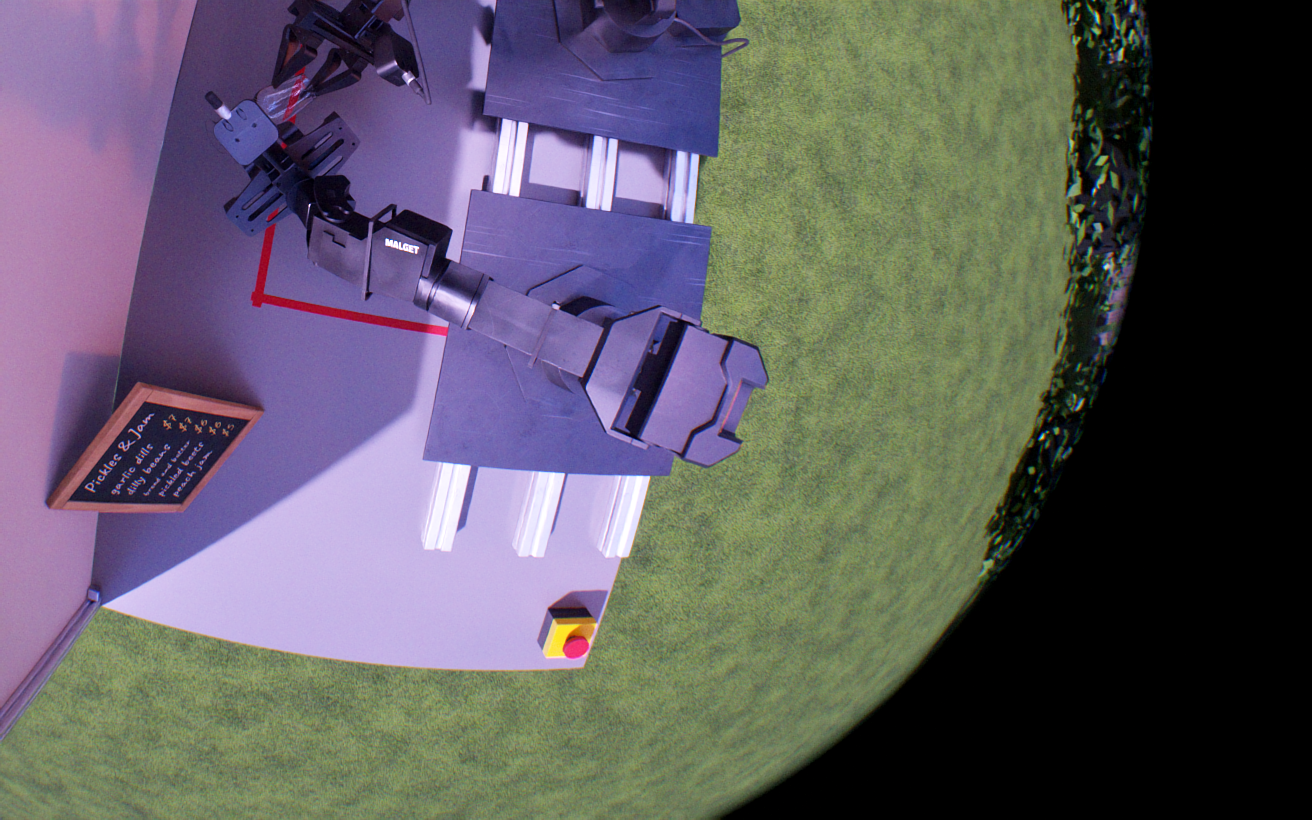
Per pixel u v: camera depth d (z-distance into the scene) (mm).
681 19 812
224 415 751
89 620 693
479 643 741
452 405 784
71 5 545
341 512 792
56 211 582
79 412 692
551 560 772
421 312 855
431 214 883
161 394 647
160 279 860
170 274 862
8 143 474
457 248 874
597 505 791
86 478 615
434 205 886
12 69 463
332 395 829
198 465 763
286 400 827
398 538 783
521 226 835
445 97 919
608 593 756
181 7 877
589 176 856
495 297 462
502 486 800
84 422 711
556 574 767
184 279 861
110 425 613
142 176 833
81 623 665
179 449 717
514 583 765
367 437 816
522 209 840
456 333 805
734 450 362
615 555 744
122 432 629
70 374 656
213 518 787
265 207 640
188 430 714
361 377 835
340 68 926
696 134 863
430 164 898
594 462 764
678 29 862
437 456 769
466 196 889
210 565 770
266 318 851
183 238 873
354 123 910
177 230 875
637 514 750
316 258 530
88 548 744
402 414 824
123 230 787
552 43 889
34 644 540
